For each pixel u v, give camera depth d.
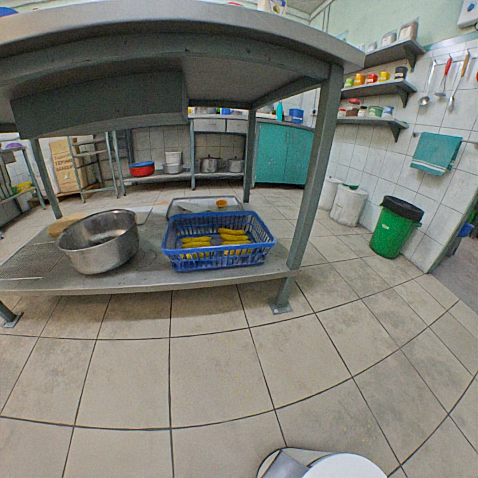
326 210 1.765
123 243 0.506
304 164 2.132
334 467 0.134
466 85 0.443
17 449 0.177
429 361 0.442
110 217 0.650
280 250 0.688
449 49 0.437
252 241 0.684
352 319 0.659
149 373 0.456
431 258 0.880
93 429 0.283
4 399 0.248
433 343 0.502
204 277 0.541
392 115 0.901
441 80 0.550
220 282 0.547
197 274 0.550
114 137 1.483
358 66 0.238
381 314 0.669
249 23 0.180
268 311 0.702
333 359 0.518
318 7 1.173
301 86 0.385
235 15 0.169
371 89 0.968
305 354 0.542
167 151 2.193
